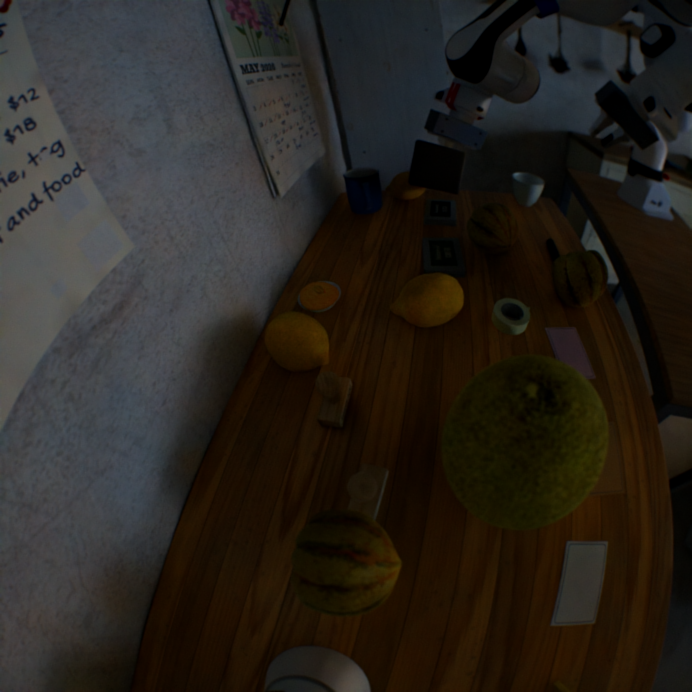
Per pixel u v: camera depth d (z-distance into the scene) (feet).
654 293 1.123
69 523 0.483
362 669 0.513
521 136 3.896
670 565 0.384
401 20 1.352
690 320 0.936
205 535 0.869
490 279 1.436
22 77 0.197
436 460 0.929
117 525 0.647
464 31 0.824
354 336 1.357
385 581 0.558
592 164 2.995
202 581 0.750
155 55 0.545
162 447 0.884
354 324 1.405
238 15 0.767
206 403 1.124
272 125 1.278
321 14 1.399
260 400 1.225
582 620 0.428
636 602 0.373
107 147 0.542
